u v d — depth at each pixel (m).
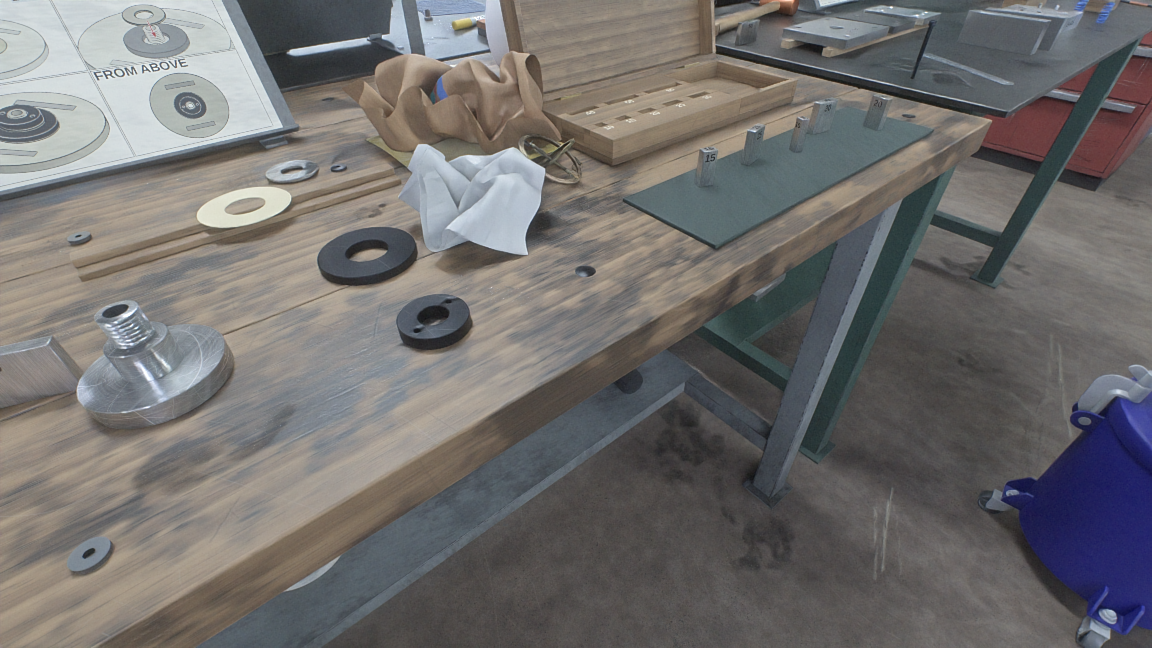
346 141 0.618
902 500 1.170
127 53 0.542
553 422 1.134
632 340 0.362
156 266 0.419
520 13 0.578
